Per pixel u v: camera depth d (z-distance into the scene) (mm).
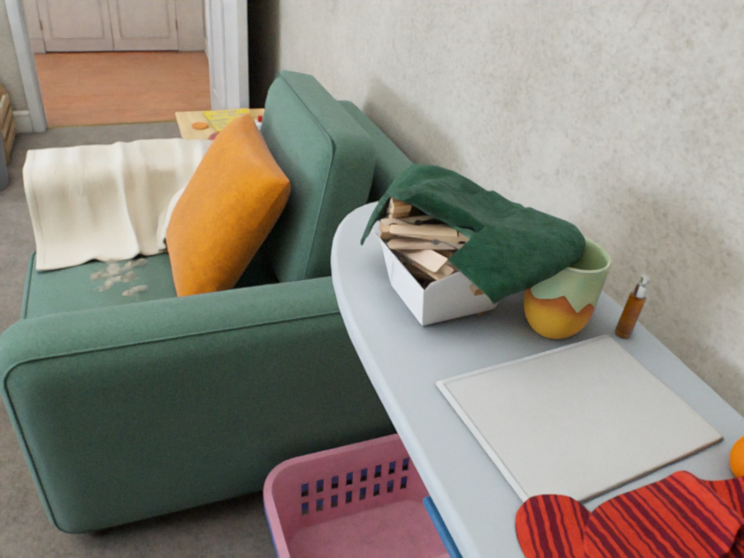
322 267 1325
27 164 1550
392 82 1544
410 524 1470
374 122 1693
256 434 1300
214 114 2379
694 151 737
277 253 1415
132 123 3430
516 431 596
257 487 1404
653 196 807
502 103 1105
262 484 1404
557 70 952
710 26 691
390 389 633
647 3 770
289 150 1338
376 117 1675
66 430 1105
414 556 1402
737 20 659
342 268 811
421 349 690
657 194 801
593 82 882
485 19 1118
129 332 1082
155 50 4686
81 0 4279
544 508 523
